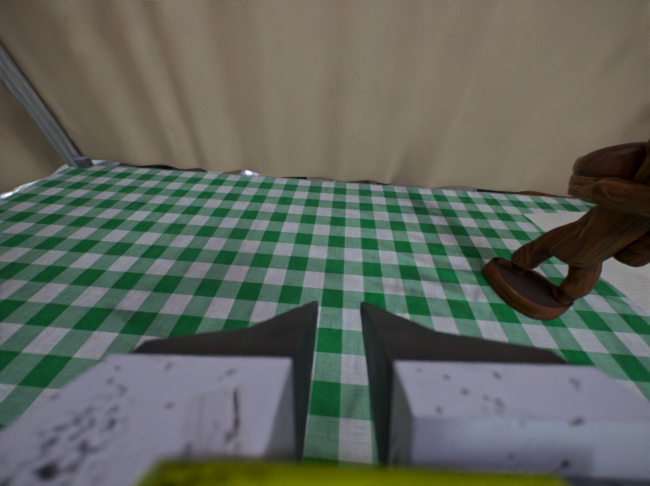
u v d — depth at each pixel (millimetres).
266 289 260
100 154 481
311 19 311
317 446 163
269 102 373
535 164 417
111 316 229
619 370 209
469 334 230
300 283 269
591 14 287
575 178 197
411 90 353
